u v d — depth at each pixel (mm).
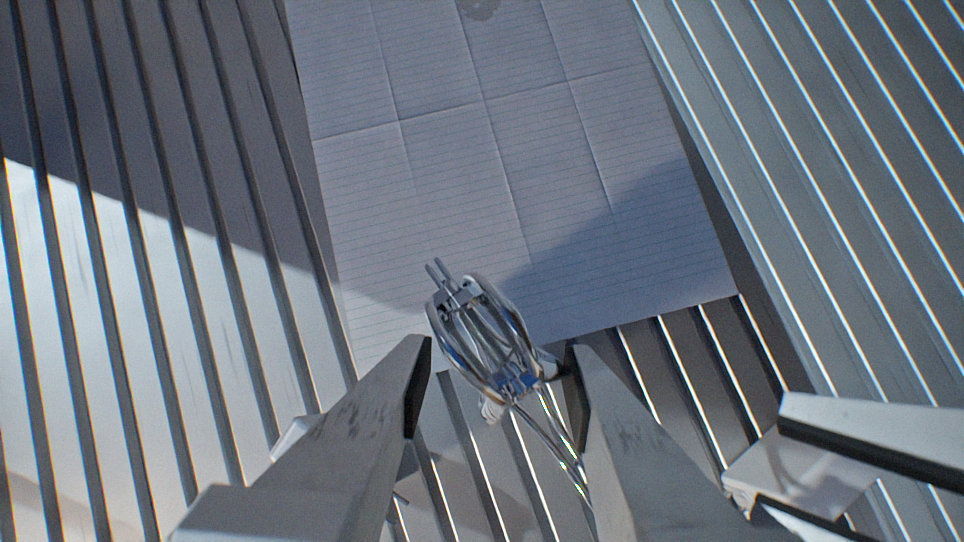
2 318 389
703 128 418
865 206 405
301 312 387
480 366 116
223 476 361
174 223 411
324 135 420
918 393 377
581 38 439
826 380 373
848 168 410
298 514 70
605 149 415
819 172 408
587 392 116
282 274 395
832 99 423
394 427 103
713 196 405
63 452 366
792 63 431
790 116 420
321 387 374
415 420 119
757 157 413
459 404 382
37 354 382
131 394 376
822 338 378
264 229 415
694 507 79
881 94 429
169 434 368
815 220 399
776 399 369
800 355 376
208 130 423
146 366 379
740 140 424
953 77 430
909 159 410
